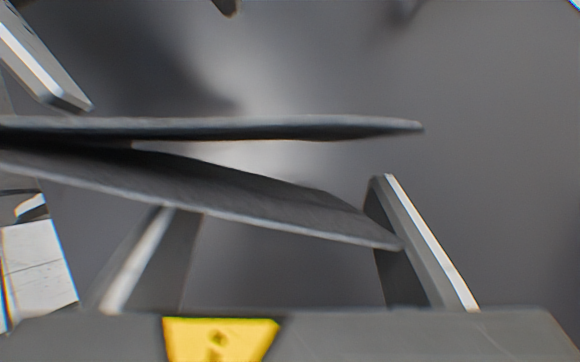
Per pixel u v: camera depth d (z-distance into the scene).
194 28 0.240
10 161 0.053
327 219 0.077
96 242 0.210
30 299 0.275
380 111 0.243
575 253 0.240
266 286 0.216
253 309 0.213
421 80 0.250
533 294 0.232
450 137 0.245
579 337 0.230
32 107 0.220
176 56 0.235
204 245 0.216
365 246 0.226
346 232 0.067
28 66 0.085
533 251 0.237
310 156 0.233
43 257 0.297
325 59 0.246
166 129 0.058
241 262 0.217
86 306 0.056
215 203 0.064
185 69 0.234
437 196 0.237
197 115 0.230
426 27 0.258
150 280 0.069
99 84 0.227
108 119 0.223
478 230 0.235
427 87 0.250
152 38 0.236
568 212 0.244
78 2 0.235
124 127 0.055
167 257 0.079
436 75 0.252
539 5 0.271
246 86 0.236
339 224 0.074
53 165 0.059
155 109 0.228
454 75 0.253
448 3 0.263
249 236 0.220
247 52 0.241
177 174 0.088
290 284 0.217
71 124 0.055
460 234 0.234
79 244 0.209
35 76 0.085
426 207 0.235
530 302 0.231
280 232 0.222
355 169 0.234
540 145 0.251
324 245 0.224
